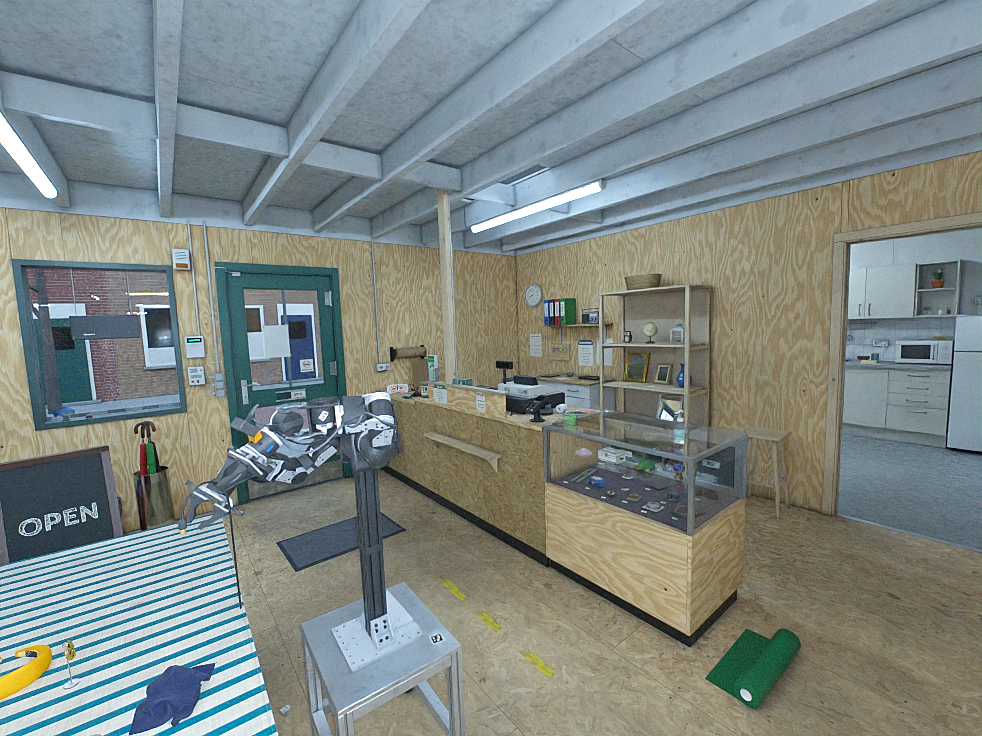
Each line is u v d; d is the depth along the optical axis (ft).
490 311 17.634
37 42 5.129
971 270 15.009
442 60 5.914
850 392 16.661
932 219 8.361
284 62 5.804
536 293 17.353
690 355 12.570
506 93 5.741
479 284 17.201
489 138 8.463
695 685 5.589
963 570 7.753
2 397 9.160
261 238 12.202
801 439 10.550
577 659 6.125
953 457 13.794
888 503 10.679
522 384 10.101
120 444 10.481
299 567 8.780
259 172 9.721
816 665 5.808
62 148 8.027
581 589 7.759
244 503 12.269
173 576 4.580
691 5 5.003
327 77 5.766
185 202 11.018
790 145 7.944
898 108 6.728
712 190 10.934
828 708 5.148
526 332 18.218
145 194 10.496
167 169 7.732
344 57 5.244
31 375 9.402
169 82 5.085
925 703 5.128
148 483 10.159
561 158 9.624
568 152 9.297
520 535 9.043
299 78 6.192
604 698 5.457
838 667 5.752
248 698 2.996
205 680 3.141
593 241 15.034
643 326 13.716
